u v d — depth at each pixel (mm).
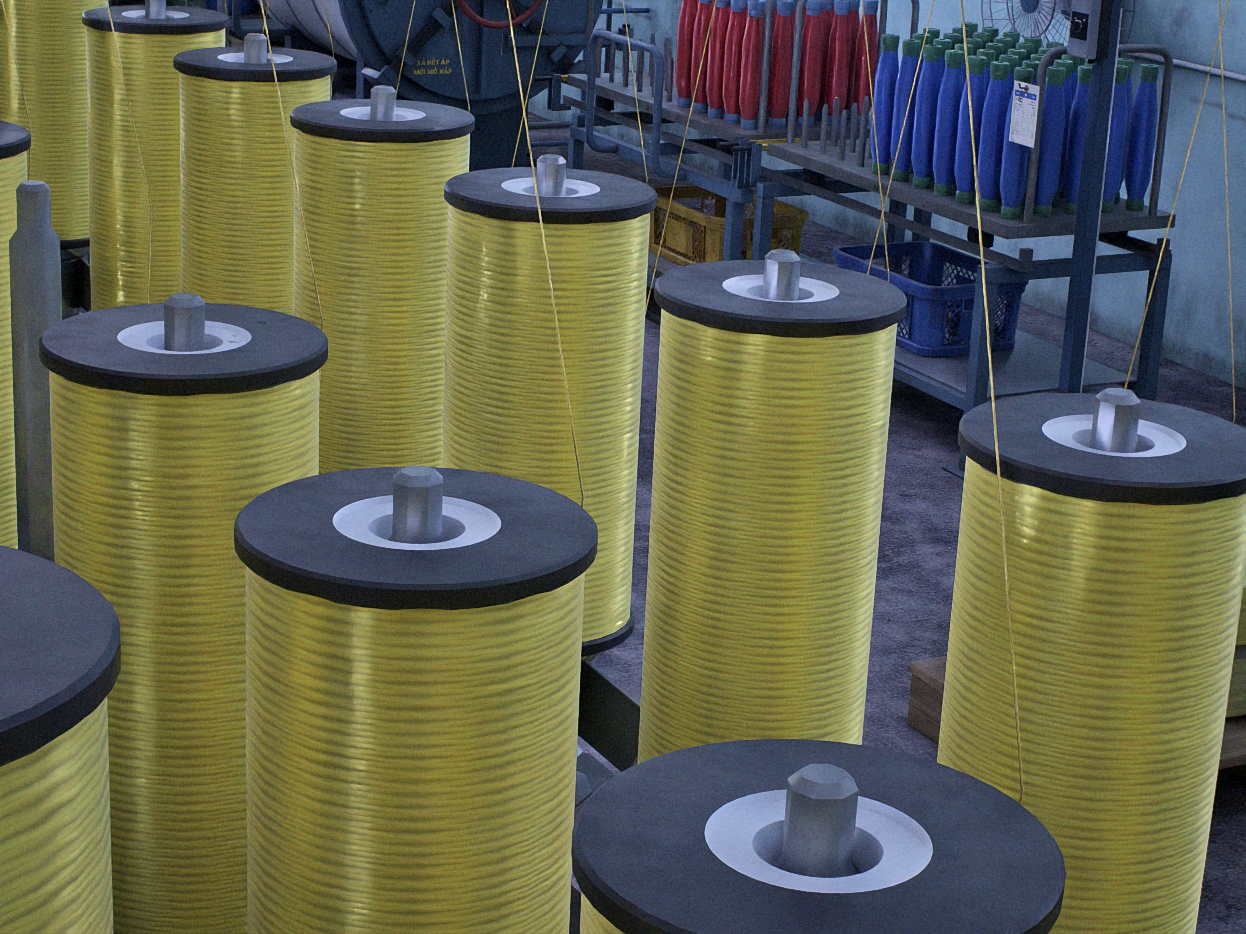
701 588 767
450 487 559
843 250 6730
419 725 510
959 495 5895
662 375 769
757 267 796
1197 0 6987
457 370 911
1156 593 601
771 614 763
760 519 753
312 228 1041
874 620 5052
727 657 769
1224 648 621
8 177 952
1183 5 7043
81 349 659
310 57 1204
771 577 759
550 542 526
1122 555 597
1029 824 402
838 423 748
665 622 782
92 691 295
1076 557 600
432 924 525
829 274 791
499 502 551
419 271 1041
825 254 8453
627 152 7496
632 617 961
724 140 7089
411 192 1028
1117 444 622
